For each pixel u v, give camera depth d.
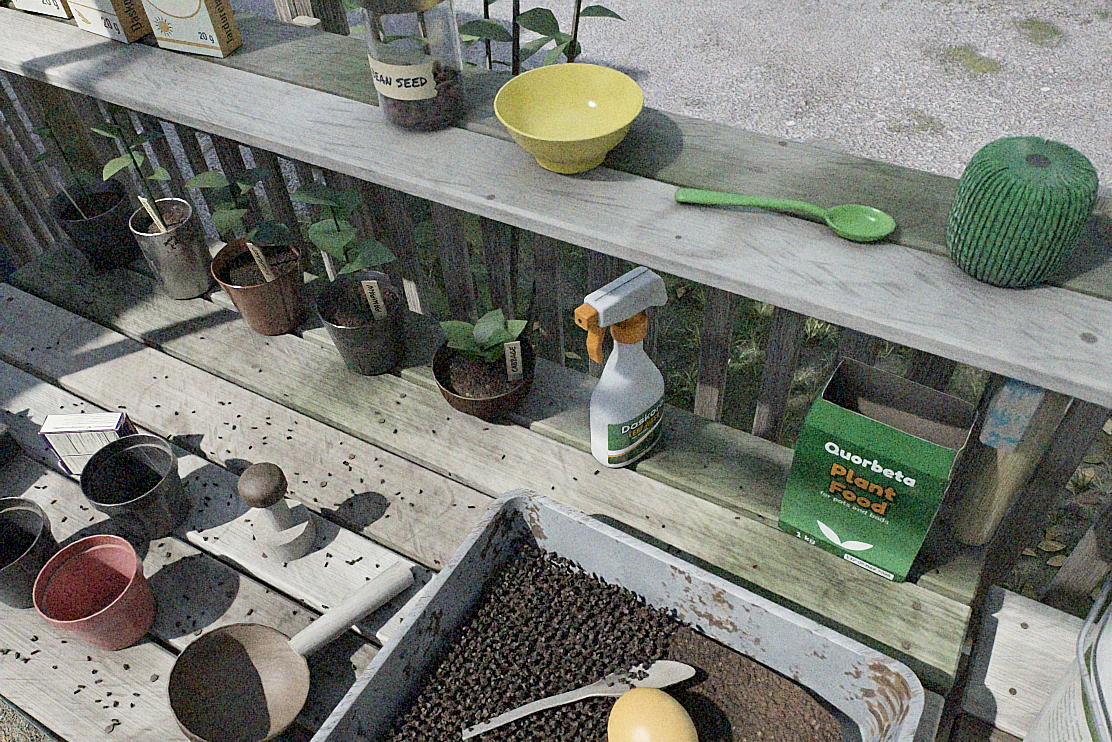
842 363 0.776
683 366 2.201
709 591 0.745
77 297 1.182
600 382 0.879
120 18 0.856
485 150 0.714
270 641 0.782
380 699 0.713
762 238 0.619
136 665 0.813
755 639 0.748
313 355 1.084
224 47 0.840
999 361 0.535
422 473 0.951
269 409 1.026
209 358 1.089
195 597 0.859
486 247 1.148
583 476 0.938
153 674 0.806
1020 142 0.551
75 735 0.770
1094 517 1.846
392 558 0.879
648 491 0.921
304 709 0.777
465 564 0.773
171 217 1.139
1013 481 0.779
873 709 0.716
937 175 0.659
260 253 1.013
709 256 0.608
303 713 0.774
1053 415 0.714
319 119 0.760
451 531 0.898
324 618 0.792
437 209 1.146
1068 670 0.720
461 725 0.713
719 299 1.009
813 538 0.858
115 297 1.178
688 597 0.765
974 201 0.547
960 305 0.563
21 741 1.623
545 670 0.741
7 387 1.070
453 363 0.999
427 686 0.736
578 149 0.641
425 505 0.922
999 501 0.803
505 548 0.828
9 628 0.845
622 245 0.626
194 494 0.945
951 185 0.650
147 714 0.780
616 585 0.812
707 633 0.779
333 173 1.266
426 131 0.738
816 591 0.832
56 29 0.909
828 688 0.734
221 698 0.765
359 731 0.699
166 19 0.836
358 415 1.013
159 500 0.867
